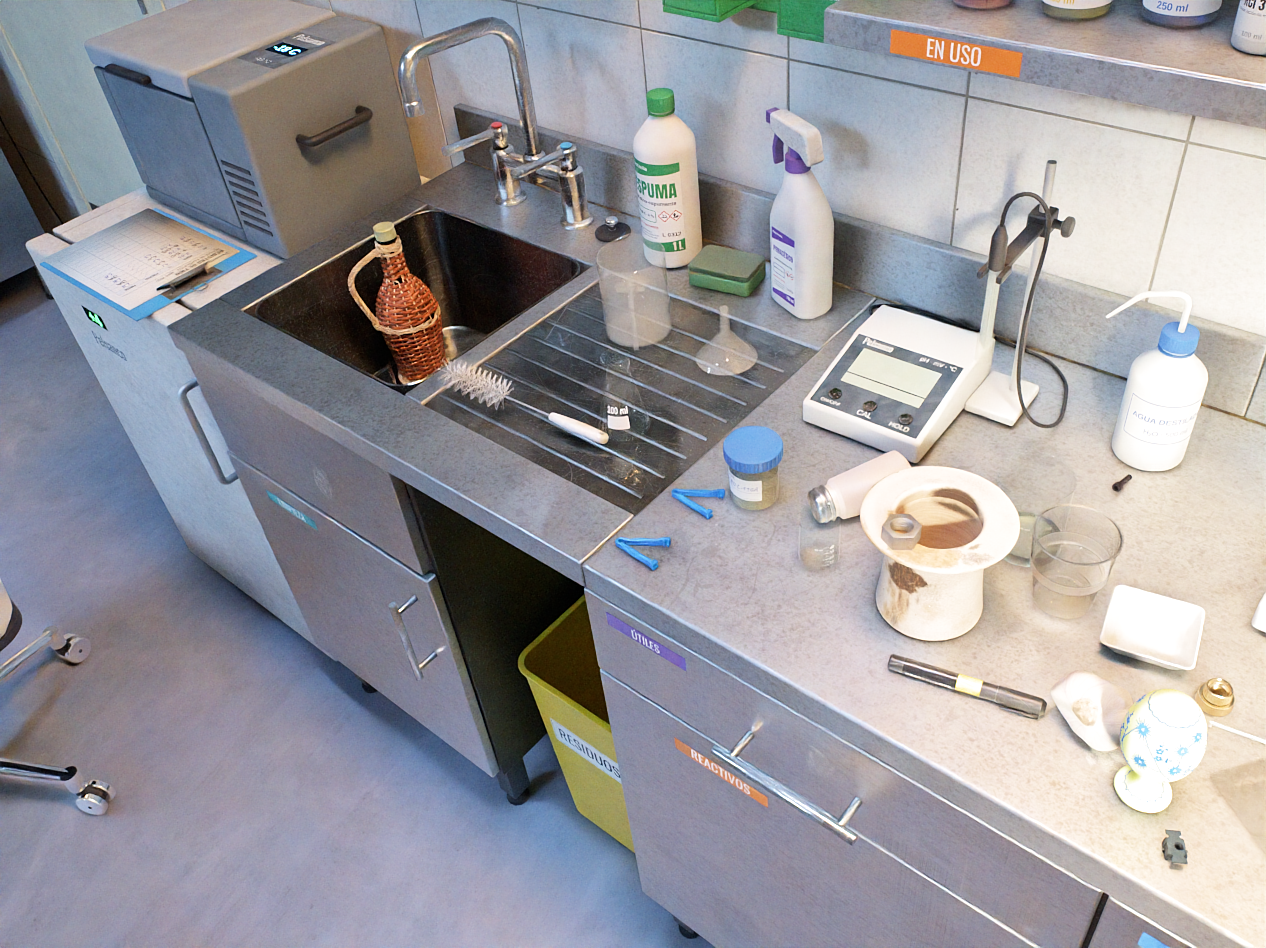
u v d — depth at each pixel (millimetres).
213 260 1811
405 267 1672
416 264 1810
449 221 1770
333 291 1702
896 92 1291
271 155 1676
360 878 1876
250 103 1617
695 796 1301
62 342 3285
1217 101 863
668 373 1387
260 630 2330
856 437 1238
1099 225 1220
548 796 1961
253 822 1979
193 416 1744
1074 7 955
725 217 1565
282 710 2164
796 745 1067
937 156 1304
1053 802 891
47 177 3434
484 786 1990
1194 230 1153
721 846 1336
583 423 1299
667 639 1118
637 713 1274
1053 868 901
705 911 1505
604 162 1666
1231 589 1038
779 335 1424
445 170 1990
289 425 1491
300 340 1521
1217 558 1068
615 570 1132
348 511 1533
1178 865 842
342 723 2126
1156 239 1186
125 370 1973
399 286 1675
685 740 1229
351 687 2191
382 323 1706
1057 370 1305
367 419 1367
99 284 1786
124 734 2156
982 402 1256
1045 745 931
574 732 1675
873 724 963
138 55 1728
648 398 1352
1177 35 921
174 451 2069
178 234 1893
